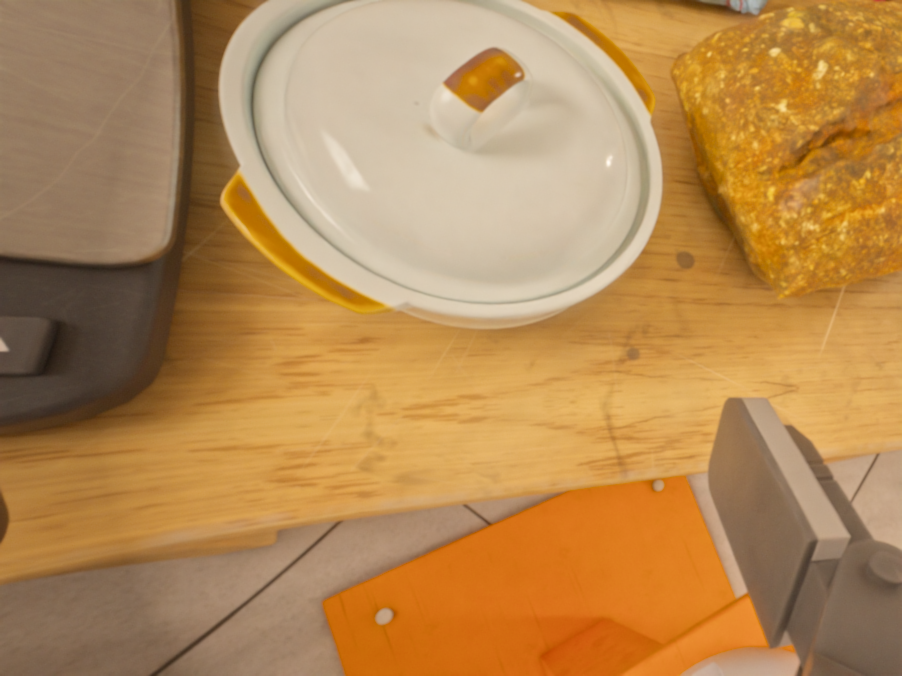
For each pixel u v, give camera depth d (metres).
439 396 0.254
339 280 0.198
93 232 0.211
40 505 0.210
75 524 0.211
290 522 0.227
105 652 0.762
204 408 0.225
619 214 0.243
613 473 0.275
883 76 0.285
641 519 0.999
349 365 0.244
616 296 0.296
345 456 0.236
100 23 0.228
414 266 0.207
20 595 0.758
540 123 0.220
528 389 0.269
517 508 0.940
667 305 0.306
